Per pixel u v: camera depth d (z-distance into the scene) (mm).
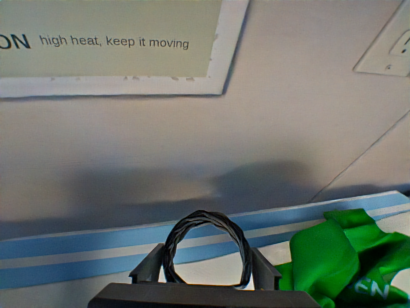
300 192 569
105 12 154
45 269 274
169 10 161
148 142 300
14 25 147
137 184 387
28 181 323
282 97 274
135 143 297
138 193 416
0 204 363
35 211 405
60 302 258
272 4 180
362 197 417
